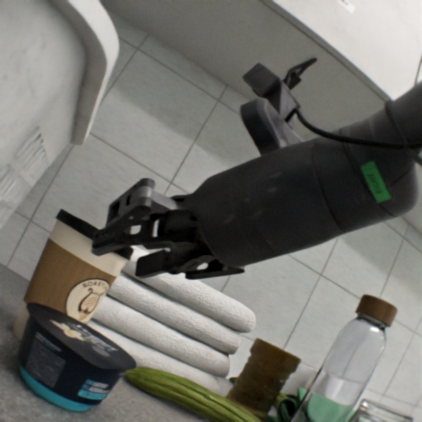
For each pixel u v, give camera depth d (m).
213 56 0.802
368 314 0.459
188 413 0.478
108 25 0.271
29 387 0.300
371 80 0.616
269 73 0.365
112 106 0.813
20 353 0.309
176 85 0.856
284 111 0.354
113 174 0.811
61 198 0.778
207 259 0.357
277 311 0.918
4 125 0.272
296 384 0.932
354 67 0.611
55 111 0.359
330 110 0.769
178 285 0.583
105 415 0.338
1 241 0.737
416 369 1.073
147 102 0.836
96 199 0.800
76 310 0.411
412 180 0.244
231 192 0.300
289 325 0.927
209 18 0.683
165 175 0.845
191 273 0.404
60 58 0.277
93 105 0.427
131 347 0.564
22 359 0.303
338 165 0.259
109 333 0.556
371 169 0.247
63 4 0.237
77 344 0.303
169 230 0.337
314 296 0.950
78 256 0.408
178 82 0.858
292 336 0.929
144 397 0.457
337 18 0.599
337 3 0.601
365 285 1.000
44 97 0.294
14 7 0.227
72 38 0.273
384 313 0.454
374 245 1.011
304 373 0.939
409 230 1.055
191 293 0.589
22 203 0.752
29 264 0.754
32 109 0.290
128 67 0.824
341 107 0.738
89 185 0.796
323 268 0.960
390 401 1.039
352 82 0.649
